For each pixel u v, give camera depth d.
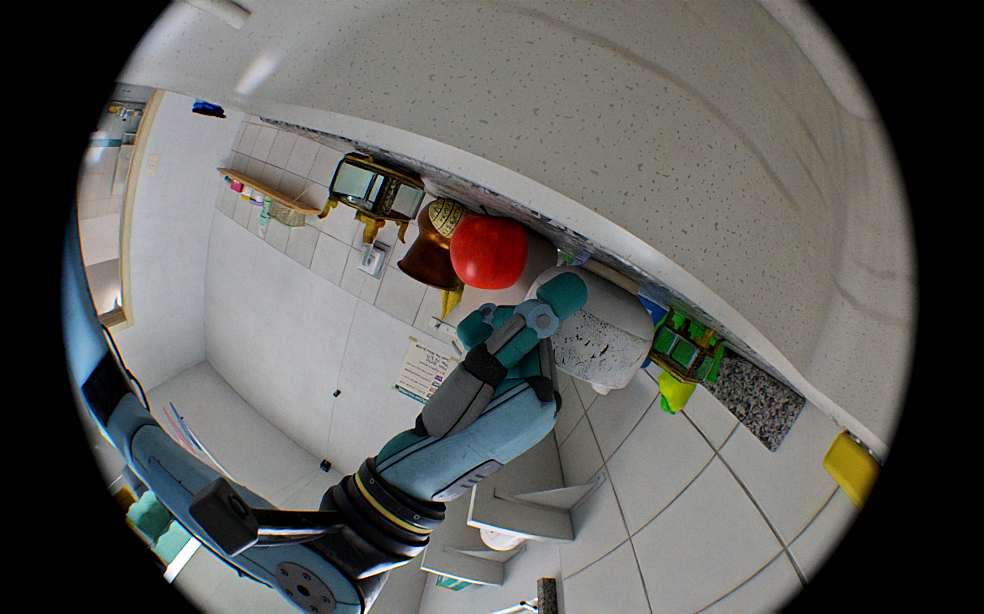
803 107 0.063
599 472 0.478
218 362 1.396
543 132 0.091
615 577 0.239
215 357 1.391
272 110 0.094
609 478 0.437
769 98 0.070
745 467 0.184
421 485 0.114
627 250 0.101
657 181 0.091
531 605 0.333
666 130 0.086
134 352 0.581
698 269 0.096
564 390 0.880
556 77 0.086
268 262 1.192
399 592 0.801
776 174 0.081
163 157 0.545
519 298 0.290
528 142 0.092
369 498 0.109
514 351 0.131
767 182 0.083
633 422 0.471
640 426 0.444
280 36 0.063
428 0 0.079
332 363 1.268
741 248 0.092
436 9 0.080
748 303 0.096
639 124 0.087
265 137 1.050
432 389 1.246
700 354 0.185
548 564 0.404
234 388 1.422
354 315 1.205
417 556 1.101
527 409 0.124
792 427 0.144
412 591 0.839
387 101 0.092
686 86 0.080
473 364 0.129
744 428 0.220
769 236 0.089
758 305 0.096
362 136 0.100
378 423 1.319
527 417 0.124
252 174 1.096
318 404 1.336
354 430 1.348
